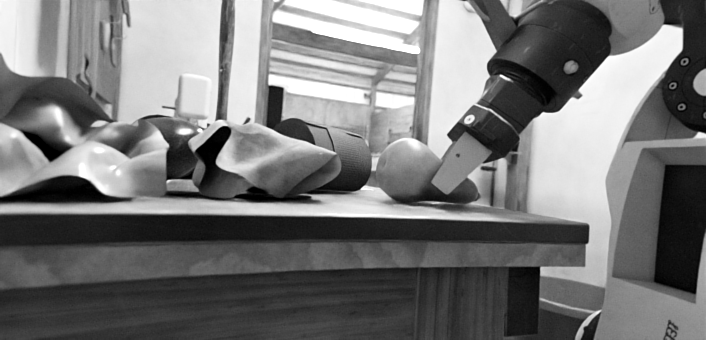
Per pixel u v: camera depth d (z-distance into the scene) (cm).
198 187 35.4
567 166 228.4
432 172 40.9
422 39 262.0
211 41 205.9
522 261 34.1
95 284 24.2
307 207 30.3
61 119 29.1
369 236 28.5
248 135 34.5
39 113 28.7
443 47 259.5
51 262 21.8
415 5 824.0
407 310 32.1
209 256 24.6
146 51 195.3
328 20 833.9
